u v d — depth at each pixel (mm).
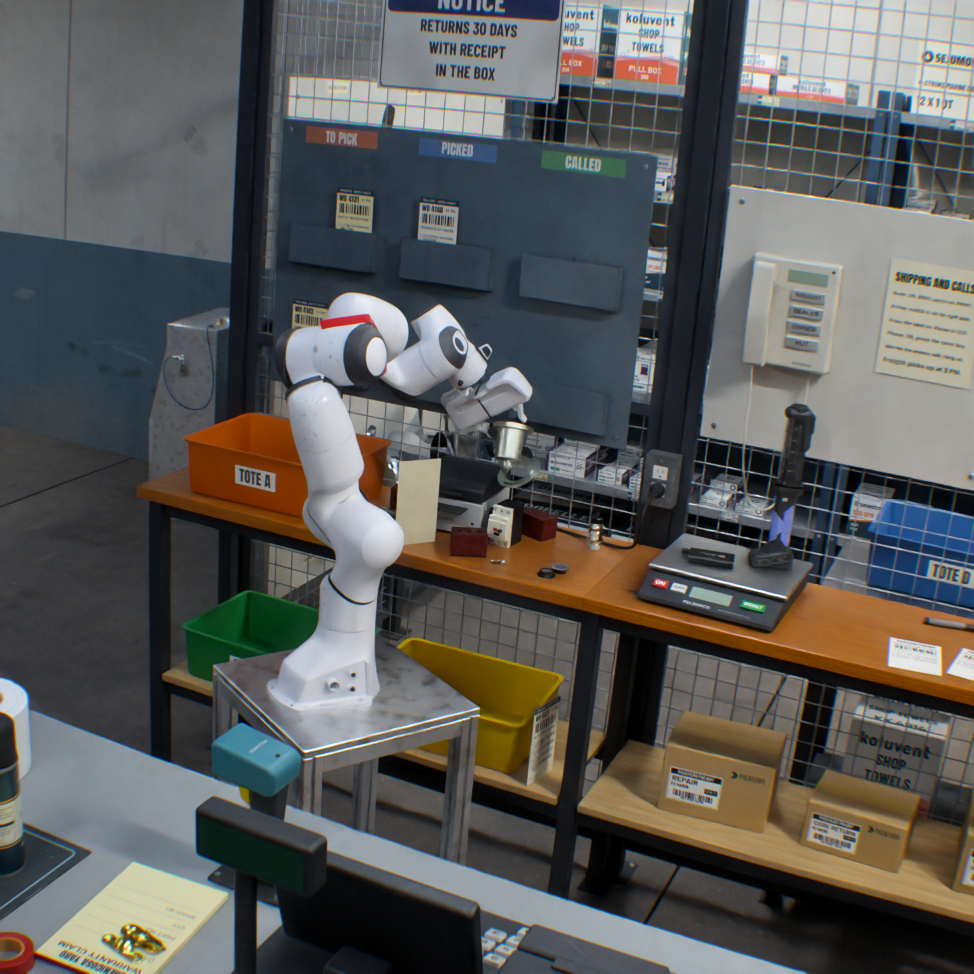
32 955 1417
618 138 4896
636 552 2950
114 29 5754
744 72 4210
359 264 3147
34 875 1583
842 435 2761
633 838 2798
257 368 3395
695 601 2631
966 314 2584
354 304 2404
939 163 4413
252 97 3184
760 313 2690
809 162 4611
